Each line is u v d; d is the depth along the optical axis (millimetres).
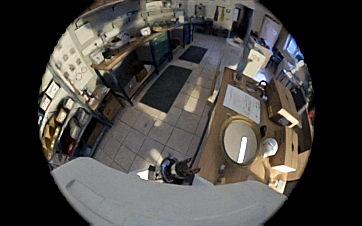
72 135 719
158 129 1356
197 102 1552
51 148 368
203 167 393
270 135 429
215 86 1441
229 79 660
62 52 383
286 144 281
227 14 2280
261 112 512
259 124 467
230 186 66
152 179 100
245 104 536
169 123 1395
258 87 599
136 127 1379
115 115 1493
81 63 751
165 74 1912
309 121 459
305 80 733
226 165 387
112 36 978
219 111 527
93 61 854
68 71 603
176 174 94
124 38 1111
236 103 541
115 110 1423
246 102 543
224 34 3333
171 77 1857
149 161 1145
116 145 1244
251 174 342
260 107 523
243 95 574
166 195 54
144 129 1361
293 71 850
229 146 393
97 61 842
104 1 351
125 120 1441
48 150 345
